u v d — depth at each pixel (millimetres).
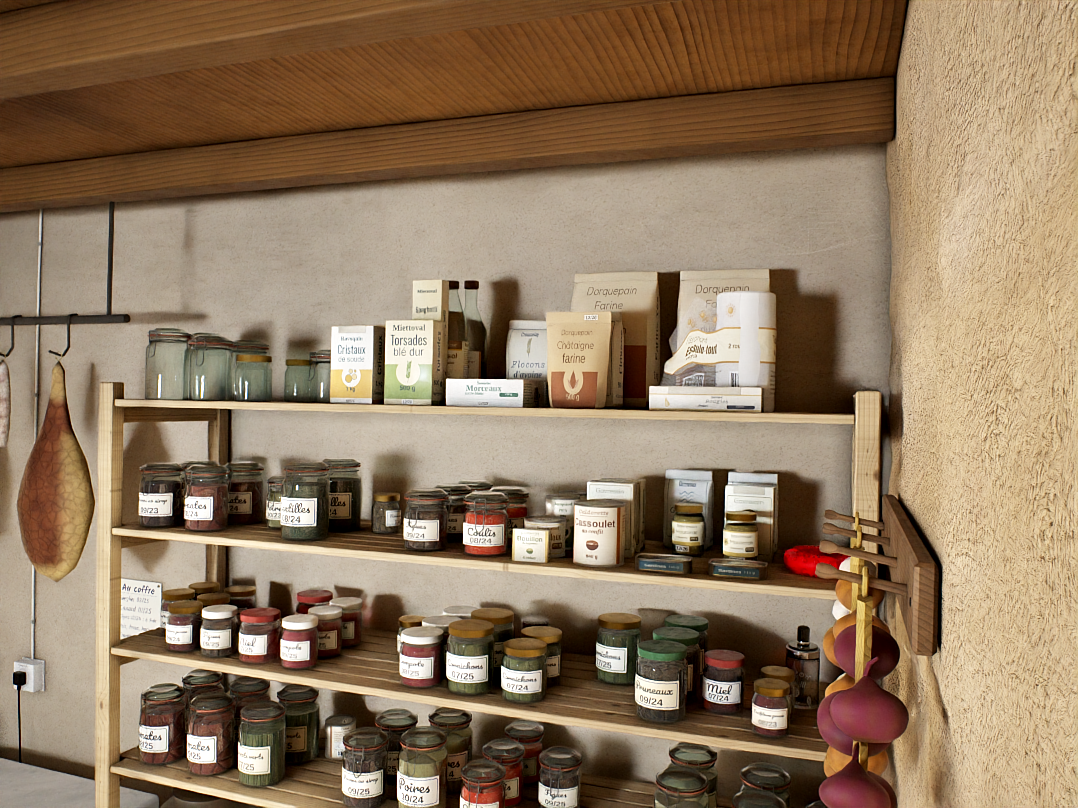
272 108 1707
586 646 2029
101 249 2538
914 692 1157
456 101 1653
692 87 1555
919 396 1119
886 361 1816
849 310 1842
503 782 1815
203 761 1932
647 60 1436
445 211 2163
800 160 1879
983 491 584
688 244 1959
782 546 1884
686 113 1589
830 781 772
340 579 2251
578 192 2047
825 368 1857
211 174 1948
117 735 1999
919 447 1140
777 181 1895
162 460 2453
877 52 1377
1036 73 442
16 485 2645
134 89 1605
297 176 1873
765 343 1616
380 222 2224
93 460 2540
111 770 1974
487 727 2110
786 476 1883
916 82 1196
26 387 2635
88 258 2554
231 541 1865
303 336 2299
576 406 1655
